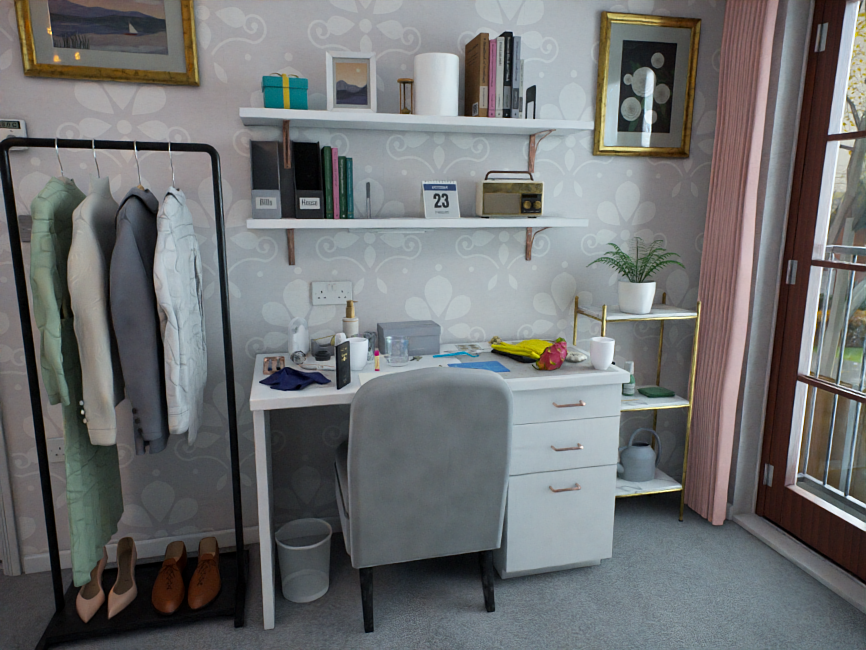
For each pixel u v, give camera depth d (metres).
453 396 1.745
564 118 2.392
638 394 2.552
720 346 2.427
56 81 1.961
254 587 2.122
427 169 2.299
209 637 1.884
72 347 1.716
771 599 2.079
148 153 2.061
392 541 1.866
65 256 1.753
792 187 2.337
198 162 2.103
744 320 2.351
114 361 1.737
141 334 1.635
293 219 2.015
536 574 2.199
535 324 2.528
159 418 1.708
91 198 1.663
